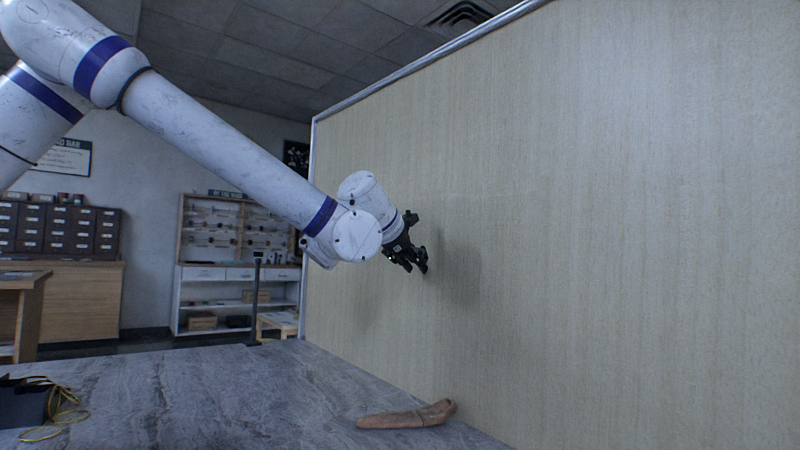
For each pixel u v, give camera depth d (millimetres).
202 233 5096
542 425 809
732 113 597
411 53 3677
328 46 3638
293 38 3531
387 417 936
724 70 609
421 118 1198
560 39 839
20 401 828
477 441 881
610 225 729
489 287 944
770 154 560
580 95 794
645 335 670
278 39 3561
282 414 964
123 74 598
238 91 4854
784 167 547
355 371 1331
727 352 582
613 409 702
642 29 709
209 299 5146
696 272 619
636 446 669
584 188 774
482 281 963
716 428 586
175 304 4634
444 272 1071
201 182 5107
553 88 844
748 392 560
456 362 1012
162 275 4846
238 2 3041
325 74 4251
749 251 570
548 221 831
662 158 668
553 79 846
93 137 4456
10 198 3925
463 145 1047
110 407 950
